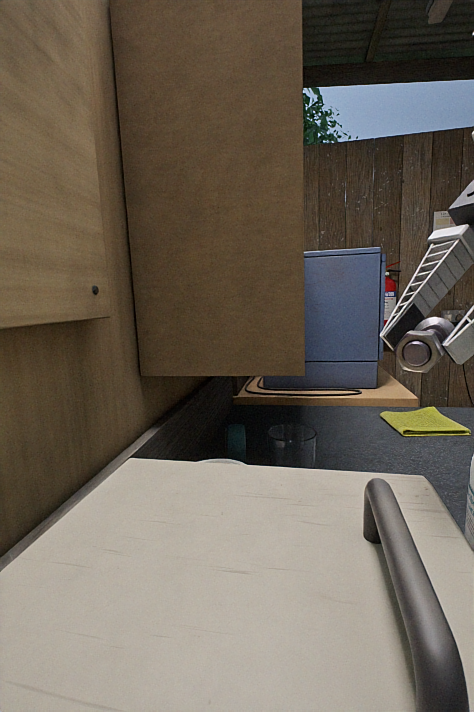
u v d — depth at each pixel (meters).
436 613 0.102
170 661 0.129
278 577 0.166
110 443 0.443
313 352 1.259
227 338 0.487
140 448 0.476
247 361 0.487
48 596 0.160
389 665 0.124
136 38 0.443
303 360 0.473
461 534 0.194
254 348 0.482
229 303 0.478
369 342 1.220
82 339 0.388
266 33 0.417
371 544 0.185
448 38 2.274
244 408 1.082
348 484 0.245
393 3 2.037
